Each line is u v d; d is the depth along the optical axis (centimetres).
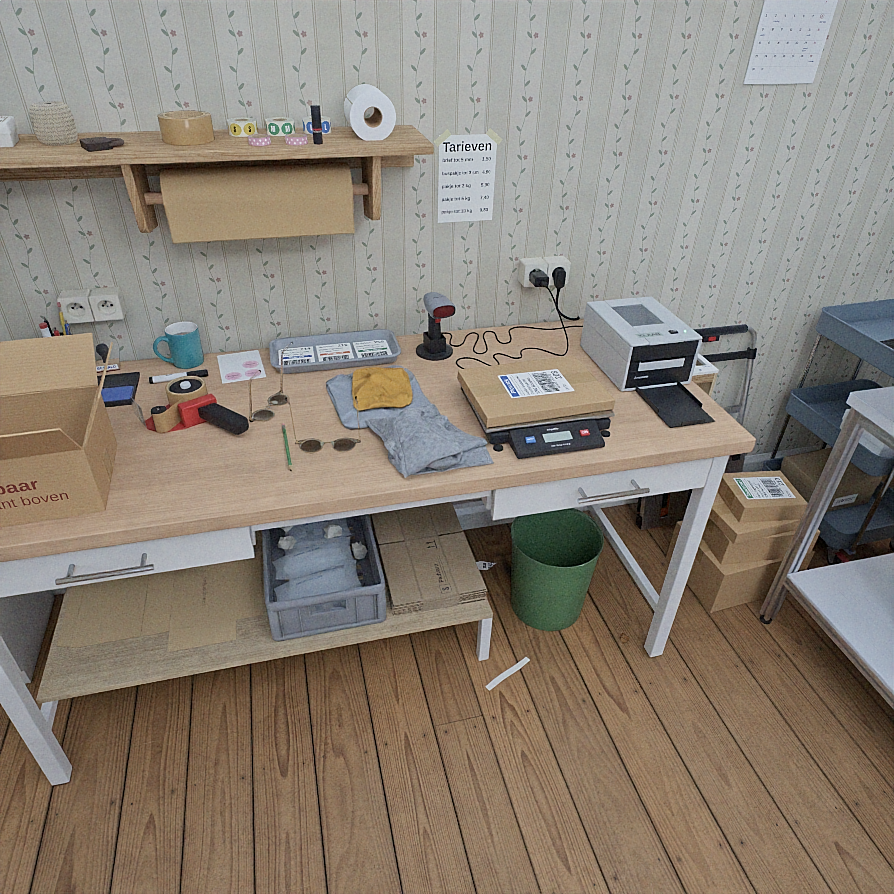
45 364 130.8
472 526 238.5
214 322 173.8
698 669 192.8
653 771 167.8
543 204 177.7
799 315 221.8
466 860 150.0
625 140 173.2
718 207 191.2
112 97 140.6
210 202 142.0
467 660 193.5
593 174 176.3
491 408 142.9
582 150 171.9
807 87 177.2
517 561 193.2
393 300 182.8
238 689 184.0
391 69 150.5
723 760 170.6
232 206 143.4
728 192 189.2
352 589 168.5
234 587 187.6
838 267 214.4
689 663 194.4
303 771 165.8
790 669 193.5
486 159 167.1
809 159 189.6
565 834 155.1
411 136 147.2
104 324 167.1
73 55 135.0
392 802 160.1
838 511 237.1
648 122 172.0
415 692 184.5
